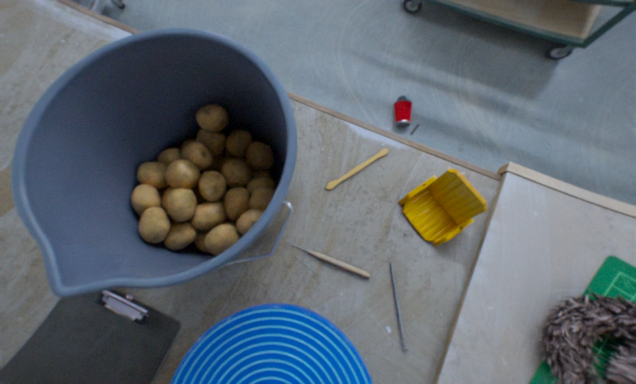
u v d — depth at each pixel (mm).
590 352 502
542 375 531
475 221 612
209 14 1837
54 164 404
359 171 643
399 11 1799
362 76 1712
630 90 1638
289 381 465
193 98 525
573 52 1700
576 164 1559
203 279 603
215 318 586
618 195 1519
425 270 594
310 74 1726
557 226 588
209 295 596
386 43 1754
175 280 336
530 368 536
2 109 700
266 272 602
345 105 1676
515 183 609
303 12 1819
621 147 1572
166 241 498
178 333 582
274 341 478
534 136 1600
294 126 374
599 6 1578
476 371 536
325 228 618
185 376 472
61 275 346
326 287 592
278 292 593
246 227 467
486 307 559
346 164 648
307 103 684
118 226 465
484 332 550
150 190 505
